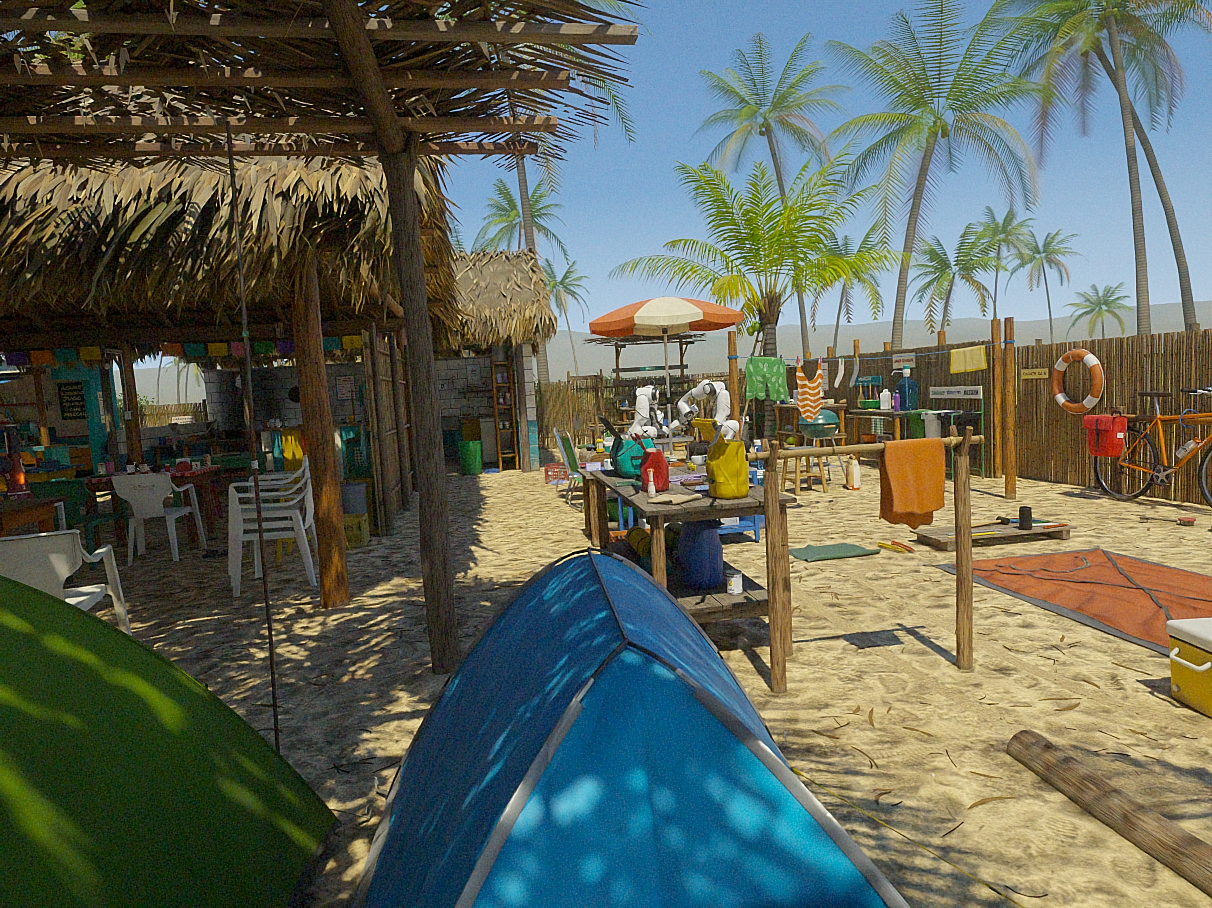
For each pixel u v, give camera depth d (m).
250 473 9.210
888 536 6.021
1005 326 7.209
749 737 1.038
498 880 0.937
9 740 1.417
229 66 2.720
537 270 13.409
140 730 1.717
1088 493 7.416
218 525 8.704
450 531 7.420
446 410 16.330
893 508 3.146
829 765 2.569
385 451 7.299
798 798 1.001
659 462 3.883
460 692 1.983
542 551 6.241
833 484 8.942
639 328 8.753
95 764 1.557
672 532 4.635
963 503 3.229
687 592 3.784
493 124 3.341
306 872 2.023
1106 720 2.766
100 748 1.591
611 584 1.574
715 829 1.003
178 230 3.998
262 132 3.260
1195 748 2.538
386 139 3.129
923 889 1.928
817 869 0.968
